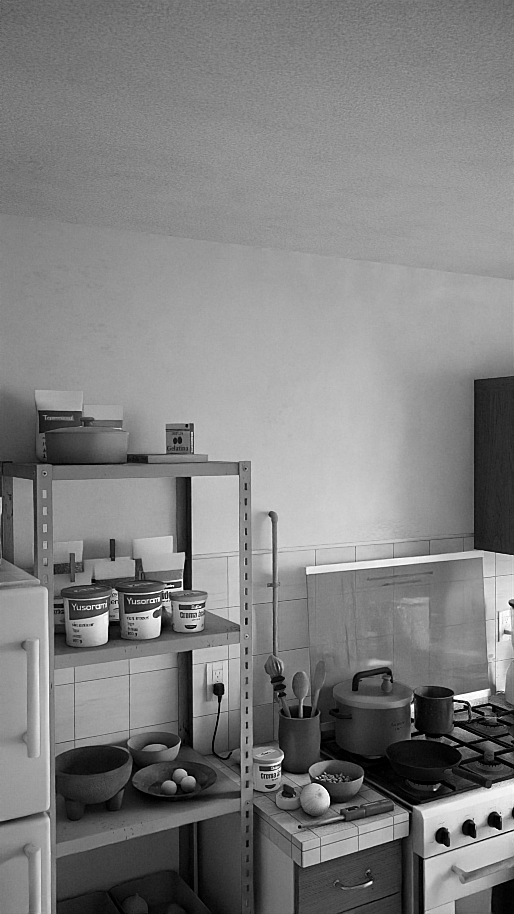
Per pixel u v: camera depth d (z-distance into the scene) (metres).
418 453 2.838
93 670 2.281
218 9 1.133
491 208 2.106
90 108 1.464
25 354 2.171
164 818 1.963
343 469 2.684
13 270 2.151
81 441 1.882
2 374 2.143
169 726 2.398
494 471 2.876
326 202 2.043
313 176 1.843
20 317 2.163
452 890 2.106
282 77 1.343
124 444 1.956
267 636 2.555
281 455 2.566
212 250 2.434
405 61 1.290
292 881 1.963
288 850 1.976
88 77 1.341
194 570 2.427
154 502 2.360
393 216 2.174
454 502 2.924
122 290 2.299
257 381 2.518
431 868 2.070
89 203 2.043
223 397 2.462
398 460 2.795
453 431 2.915
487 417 2.901
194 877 2.449
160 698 2.382
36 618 1.528
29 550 2.187
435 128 1.566
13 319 2.154
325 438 2.646
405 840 2.120
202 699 2.449
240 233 2.342
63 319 2.219
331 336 2.649
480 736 2.561
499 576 3.040
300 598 2.612
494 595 3.030
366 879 2.043
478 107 1.469
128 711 2.335
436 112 1.490
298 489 2.600
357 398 2.705
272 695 2.569
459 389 2.924
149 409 2.346
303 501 2.610
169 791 2.055
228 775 2.307
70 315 2.228
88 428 1.911
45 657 1.538
